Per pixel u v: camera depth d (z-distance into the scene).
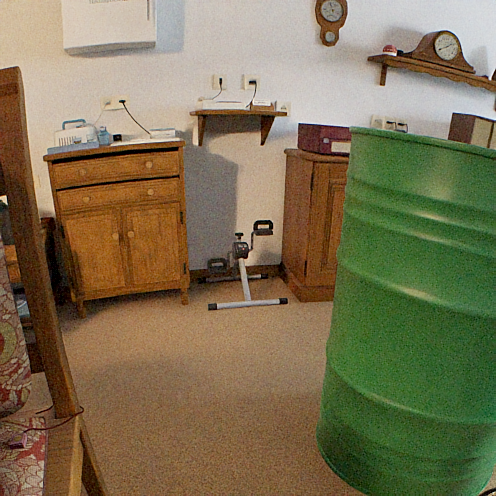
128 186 1.608
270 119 1.696
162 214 1.738
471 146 0.590
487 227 0.678
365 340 0.966
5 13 1.097
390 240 0.787
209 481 1.234
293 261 2.204
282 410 1.493
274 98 1.762
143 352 1.745
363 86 1.799
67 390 0.687
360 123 1.946
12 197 0.488
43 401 1.478
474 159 0.607
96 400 1.491
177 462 1.283
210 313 2.040
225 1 1.356
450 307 0.797
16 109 0.419
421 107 1.932
